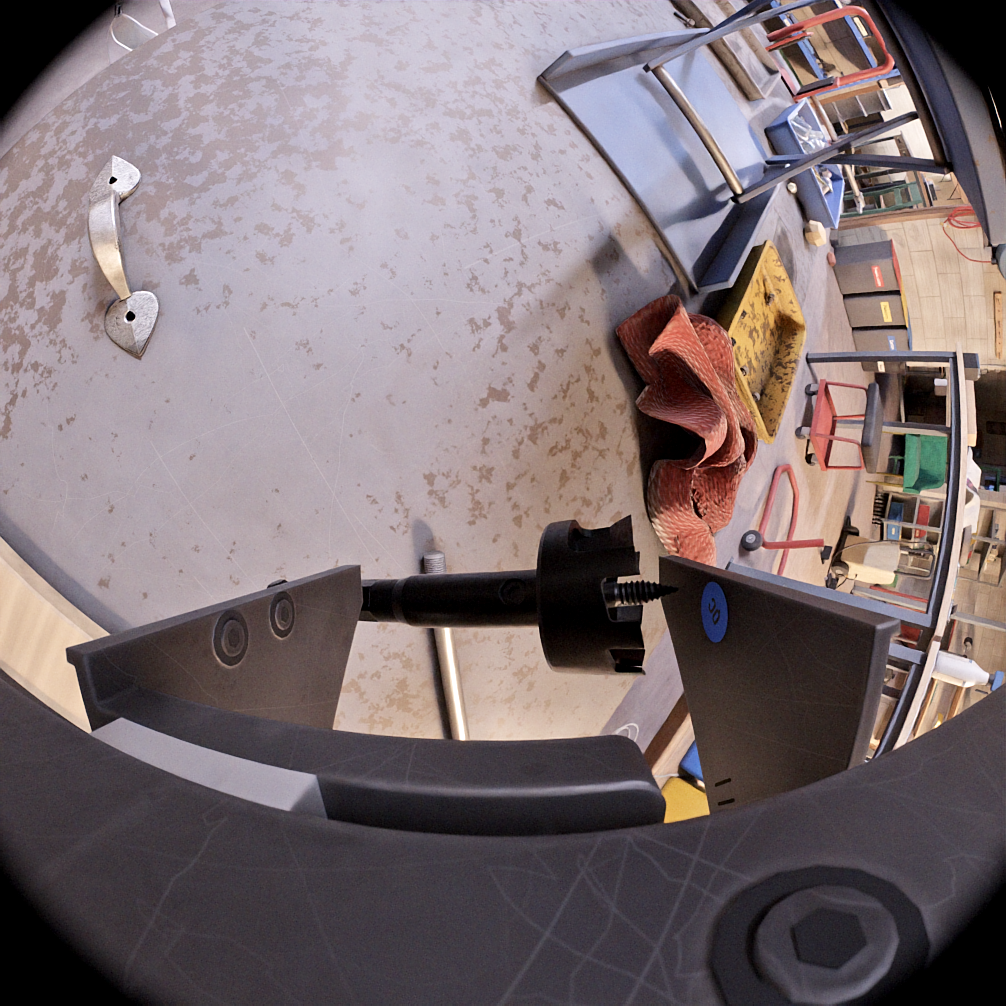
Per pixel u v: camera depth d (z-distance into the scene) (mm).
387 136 170
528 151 216
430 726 237
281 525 180
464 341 216
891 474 2934
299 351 173
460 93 184
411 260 193
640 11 251
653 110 265
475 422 227
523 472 248
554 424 255
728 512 302
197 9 290
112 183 101
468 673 246
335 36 134
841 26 756
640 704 1295
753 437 324
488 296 220
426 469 216
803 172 417
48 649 104
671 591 88
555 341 247
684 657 82
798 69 1220
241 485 167
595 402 270
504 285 224
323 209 164
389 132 170
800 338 404
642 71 254
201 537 159
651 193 271
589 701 312
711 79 317
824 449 1764
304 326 172
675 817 1062
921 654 749
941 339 1973
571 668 82
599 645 76
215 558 164
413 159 181
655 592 88
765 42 461
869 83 971
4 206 64
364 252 180
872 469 1477
